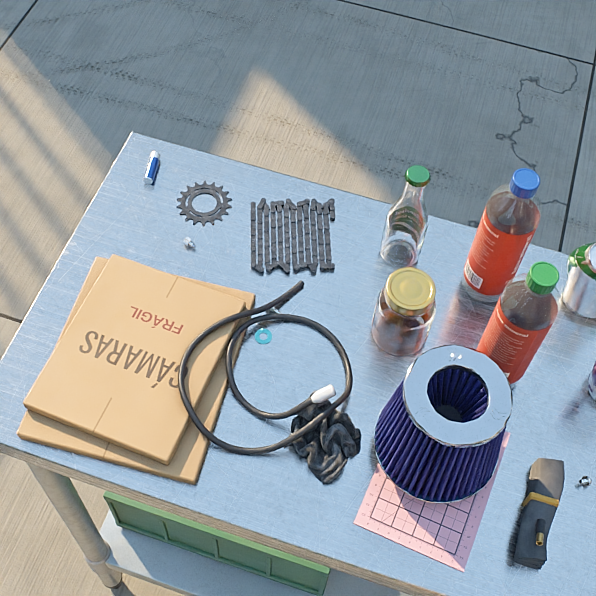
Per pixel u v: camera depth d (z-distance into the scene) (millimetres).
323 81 2502
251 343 1076
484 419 858
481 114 2453
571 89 2521
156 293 1077
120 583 1717
